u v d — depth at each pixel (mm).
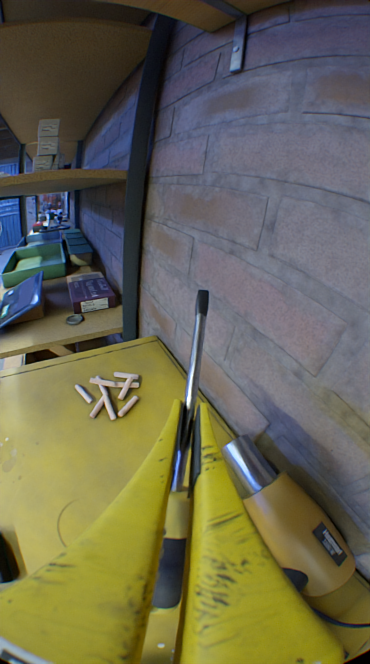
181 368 374
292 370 186
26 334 441
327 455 150
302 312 165
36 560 90
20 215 1031
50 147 258
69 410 269
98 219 789
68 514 151
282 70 81
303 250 151
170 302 374
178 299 348
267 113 124
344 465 132
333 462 143
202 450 68
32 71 165
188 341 347
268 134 135
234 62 106
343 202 108
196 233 272
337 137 86
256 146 151
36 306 437
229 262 231
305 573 74
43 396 277
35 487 165
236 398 266
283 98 101
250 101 129
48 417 250
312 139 104
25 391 275
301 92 85
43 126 222
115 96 428
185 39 128
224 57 113
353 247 112
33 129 579
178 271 333
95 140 710
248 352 234
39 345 424
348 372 133
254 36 66
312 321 158
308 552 89
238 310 236
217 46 106
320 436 159
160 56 173
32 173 238
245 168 173
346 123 74
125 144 417
